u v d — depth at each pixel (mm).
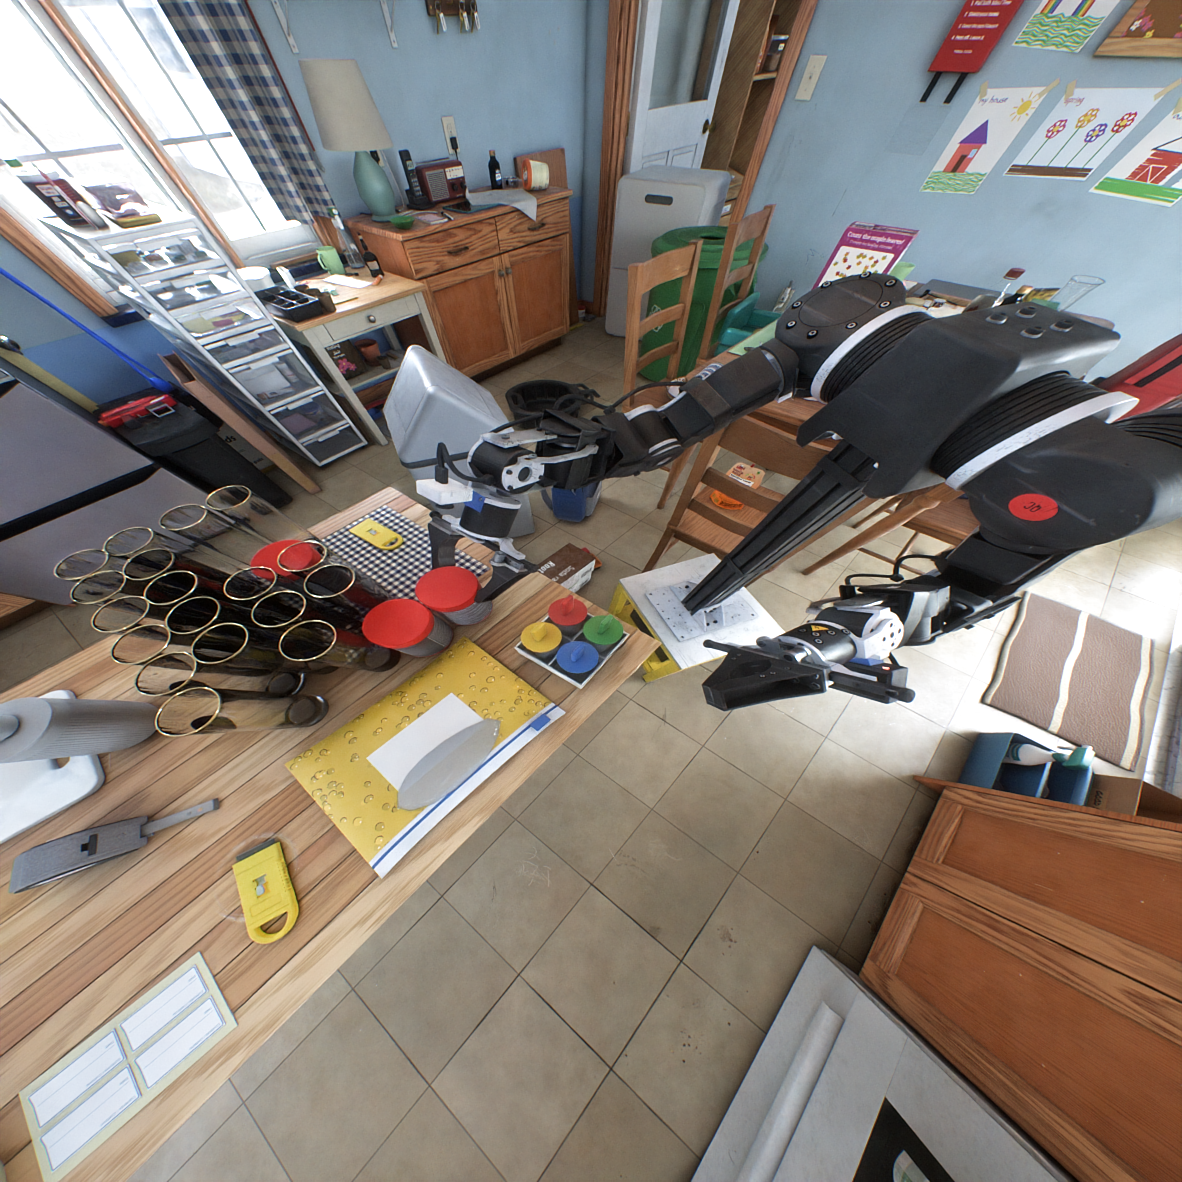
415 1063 837
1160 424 232
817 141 1595
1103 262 1443
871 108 1457
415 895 996
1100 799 1005
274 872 347
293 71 1254
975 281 1662
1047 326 258
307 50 1244
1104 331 254
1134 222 1342
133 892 345
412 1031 863
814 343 347
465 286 1814
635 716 1243
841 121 1520
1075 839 739
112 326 1350
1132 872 646
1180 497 218
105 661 469
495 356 2226
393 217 1504
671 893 994
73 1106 277
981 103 1323
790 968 914
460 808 379
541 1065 834
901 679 346
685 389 409
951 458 297
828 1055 710
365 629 390
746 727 1220
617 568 1571
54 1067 288
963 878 825
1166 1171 440
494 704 420
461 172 1665
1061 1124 509
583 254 2542
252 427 1469
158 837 368
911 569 1353
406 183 1658
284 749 411
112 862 358
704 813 1092
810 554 1602
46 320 1266
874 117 1469
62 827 373
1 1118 275
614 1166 760
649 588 991
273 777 396
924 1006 709
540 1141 778
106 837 338
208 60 1116
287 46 1213
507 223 1733
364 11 1267
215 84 1161
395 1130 787
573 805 1105
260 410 1546
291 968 317
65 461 1131
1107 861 680
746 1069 828
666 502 1778
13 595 1332
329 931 329
